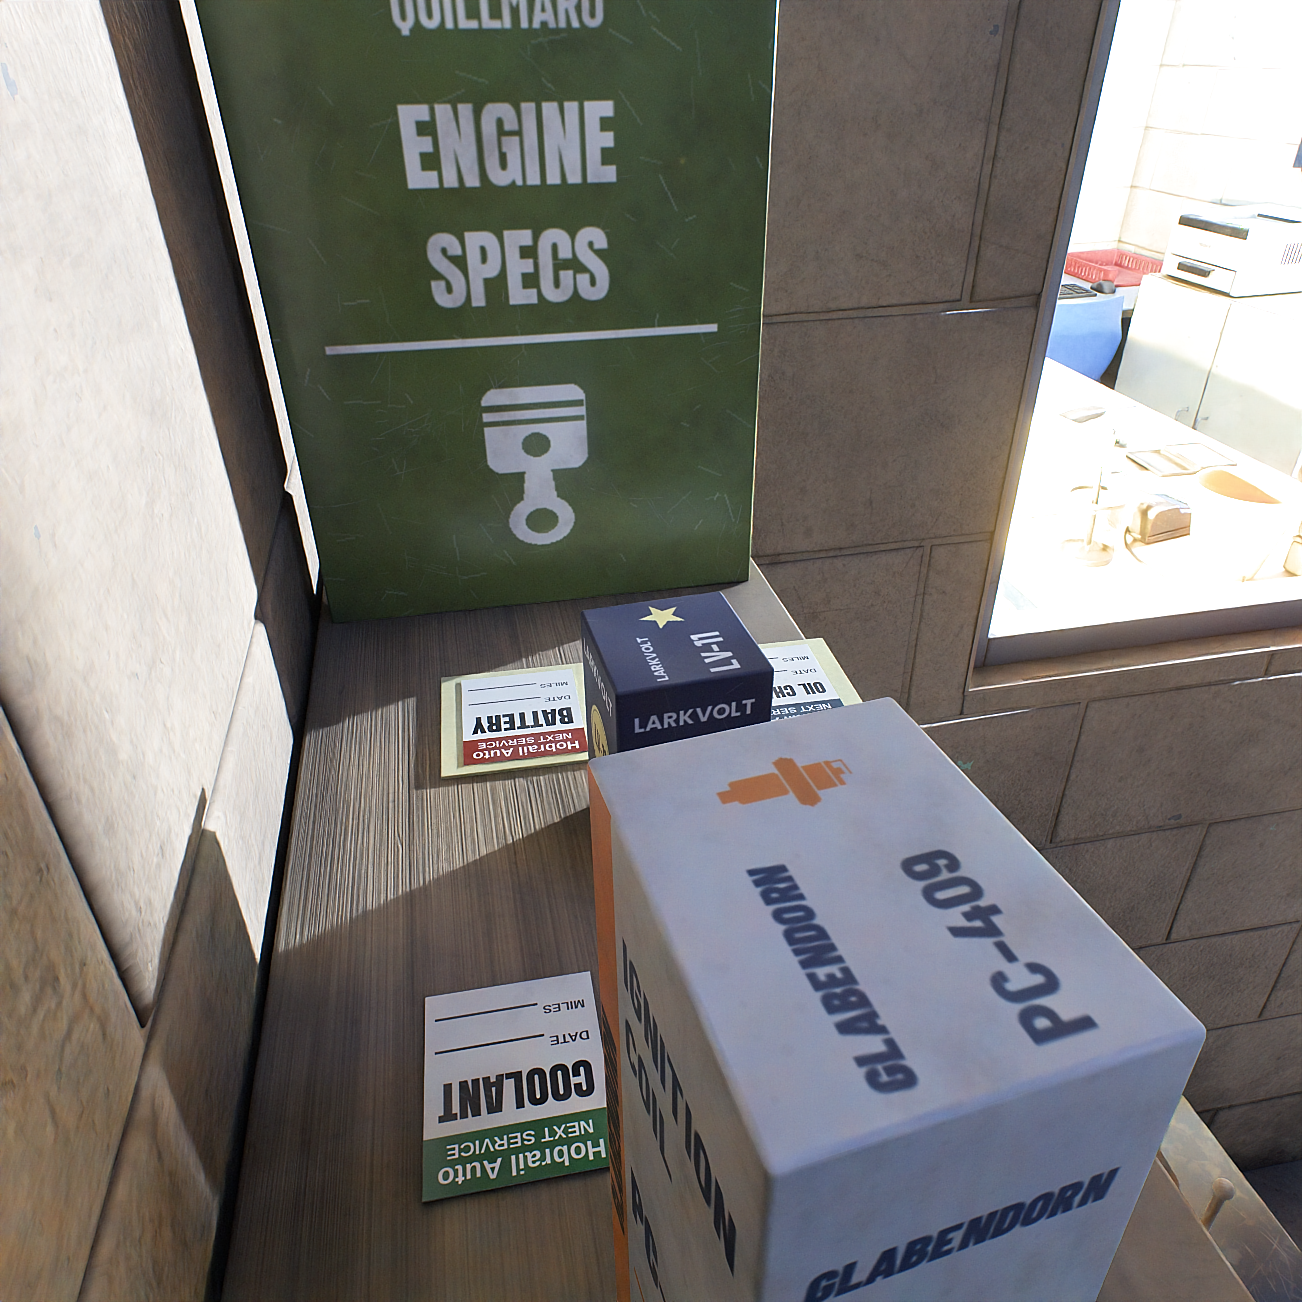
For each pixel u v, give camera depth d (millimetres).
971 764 1042
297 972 313
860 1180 97
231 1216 262
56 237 223
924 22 669
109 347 247
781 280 737
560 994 302
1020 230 756
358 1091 278
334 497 461
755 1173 95
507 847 358
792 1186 94
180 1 388
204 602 303
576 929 326
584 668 341
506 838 362
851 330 768
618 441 473
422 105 388
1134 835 1160
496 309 431
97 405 233
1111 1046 103
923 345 787
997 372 813
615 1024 160
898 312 772
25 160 212
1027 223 754
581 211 418
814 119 685
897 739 146
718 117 409
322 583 555
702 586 524
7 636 174
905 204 727
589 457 475
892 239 738
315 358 428
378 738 415
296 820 372
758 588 522
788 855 126
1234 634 1070
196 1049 248
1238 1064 1474
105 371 242
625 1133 169
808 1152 93
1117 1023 105
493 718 422
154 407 278
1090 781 1094
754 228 435
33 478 193
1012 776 1064
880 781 138
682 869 124
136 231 285
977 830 130
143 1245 203
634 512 494
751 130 414
